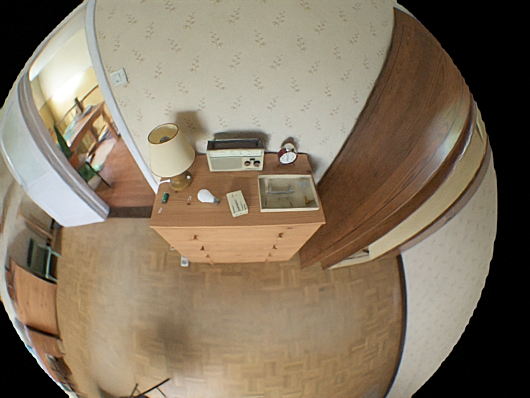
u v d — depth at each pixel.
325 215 1.100
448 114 0.173
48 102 1.836
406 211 0.533
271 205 0.820
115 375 0.789
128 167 2.049
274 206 0.817
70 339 0.856
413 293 0.999
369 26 0.276
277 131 0.881
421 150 0.363
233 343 1.132
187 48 0.486
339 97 0.668
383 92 0.486
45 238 1.365
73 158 1.185
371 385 0.645
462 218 0.490
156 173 0.705
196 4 0.306
